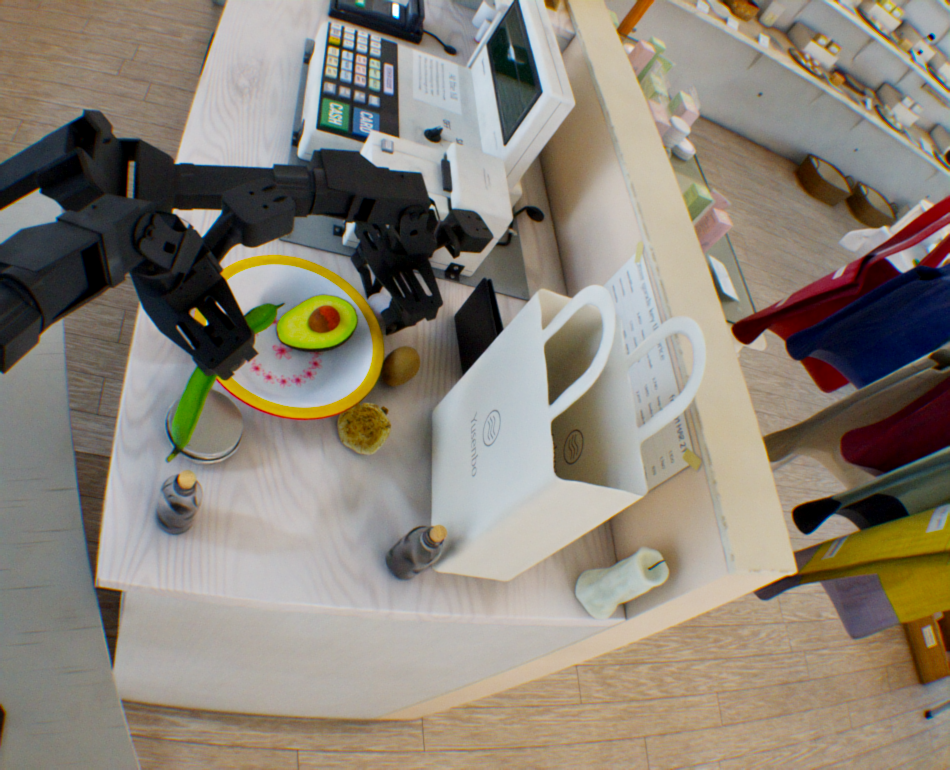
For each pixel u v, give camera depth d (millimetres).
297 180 696
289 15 1242
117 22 2366
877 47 3617
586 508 673
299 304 863
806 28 3499
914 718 2301
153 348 789
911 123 3847
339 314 863
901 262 2555
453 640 887
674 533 841
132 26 2389
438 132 1111
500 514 689
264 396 782
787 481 2650
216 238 555
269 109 1081
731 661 2082
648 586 786
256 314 679
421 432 895
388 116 1096
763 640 2183
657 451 896
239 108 1053
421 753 1553
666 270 971
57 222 439
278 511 758
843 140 4237
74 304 431
